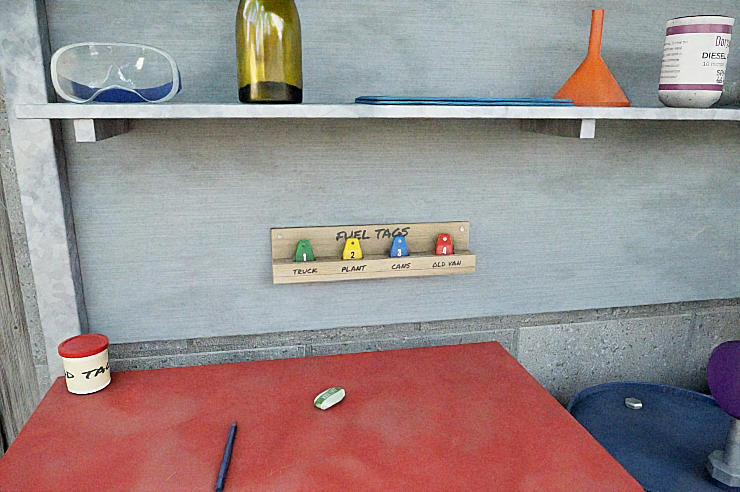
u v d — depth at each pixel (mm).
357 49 909
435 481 674
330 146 943
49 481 665
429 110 742
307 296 1008
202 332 986
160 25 841
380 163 968
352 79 920
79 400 844
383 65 924
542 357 1214
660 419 1010
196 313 975
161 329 970
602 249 1107
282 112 704
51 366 910
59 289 880
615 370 1265
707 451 916
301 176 947
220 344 1057
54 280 874
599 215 1084
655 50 1014
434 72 944
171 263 942
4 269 968
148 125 876
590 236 1093
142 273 937
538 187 1041
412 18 913
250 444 743
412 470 694
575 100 867
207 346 1055
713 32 826
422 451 732
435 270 990
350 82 921
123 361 1028
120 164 883
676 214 1120
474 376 931
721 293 1199
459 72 953
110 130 759
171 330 974
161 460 707
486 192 1023
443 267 991
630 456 904
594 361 1246
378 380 915
